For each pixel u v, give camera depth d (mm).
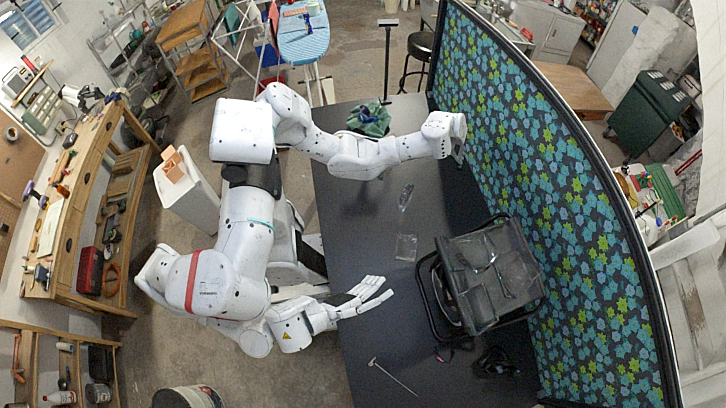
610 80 2294
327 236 1057
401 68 2681
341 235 1056
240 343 515
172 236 1885
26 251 862
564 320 634
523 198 819
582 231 552
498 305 596
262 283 455
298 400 1357
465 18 832
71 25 1094
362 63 2743
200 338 1527
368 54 2833
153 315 1585
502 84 774
